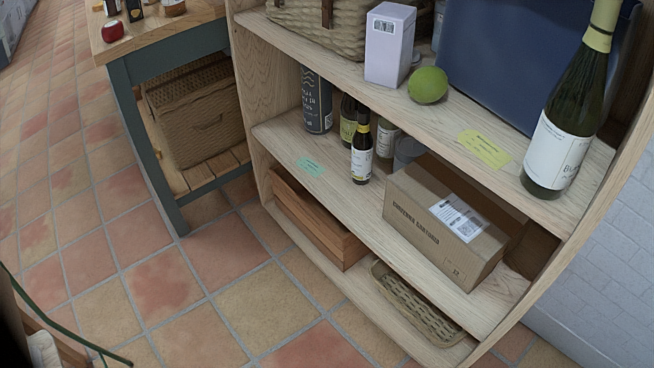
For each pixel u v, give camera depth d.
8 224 1.208
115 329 0.987
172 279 1.208
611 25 0.318
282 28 0.853
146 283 1.172
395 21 0.579
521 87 0.531
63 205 1.393
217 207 1.504
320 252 1.275
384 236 0.893
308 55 0.747
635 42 0.531
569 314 0.935
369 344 1.084
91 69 2.464
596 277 0.814
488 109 0.623
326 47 0.767
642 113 0.282
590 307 0.858
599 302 0.825
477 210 0.768
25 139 1.751
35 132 1.813
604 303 0.810
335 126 1.215
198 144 1.368
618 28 0.356
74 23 3.453
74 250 1.212
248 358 1.010
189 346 1.008
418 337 1.029
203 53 1.094
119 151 1.731
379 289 1.133
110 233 1.323
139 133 1.034
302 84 1.083
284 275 1.279
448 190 0.814
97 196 1.475
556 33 0.442
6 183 1.422
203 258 1.300
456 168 0.869
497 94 0.574
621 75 0.501
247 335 1.077
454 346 0.999
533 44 0.478
